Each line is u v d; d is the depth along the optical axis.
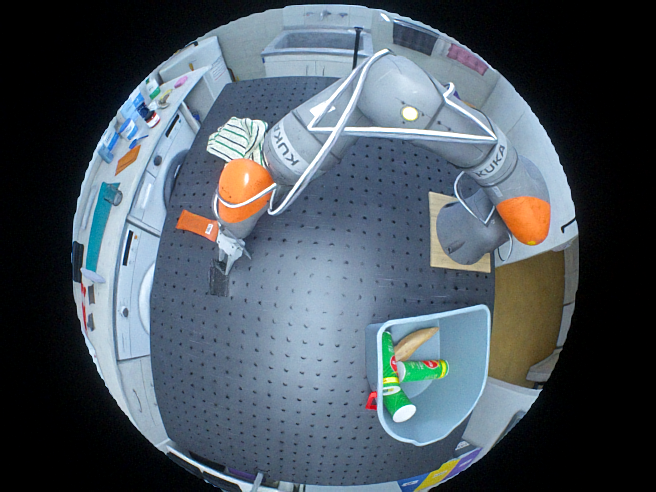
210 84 1.075
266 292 0.713
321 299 0.710
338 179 0.787
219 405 0.632
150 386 0.748
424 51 0.846
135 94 0.576
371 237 0.747
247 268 0.726
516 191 0.307
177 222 0.758
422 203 0.773
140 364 0.712
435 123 0.228
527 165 0.325
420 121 0.229
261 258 0.733
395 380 0.510
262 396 0.646
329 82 0.900
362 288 0.717
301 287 0.716
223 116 0.859
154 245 0.887
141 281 0.809
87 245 0.563
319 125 0.324
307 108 0.326
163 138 0.777
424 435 0.411
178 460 0.484
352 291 0.715
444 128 0.233
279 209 0.385
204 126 0.850
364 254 0.737
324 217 0.759
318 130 0.300
